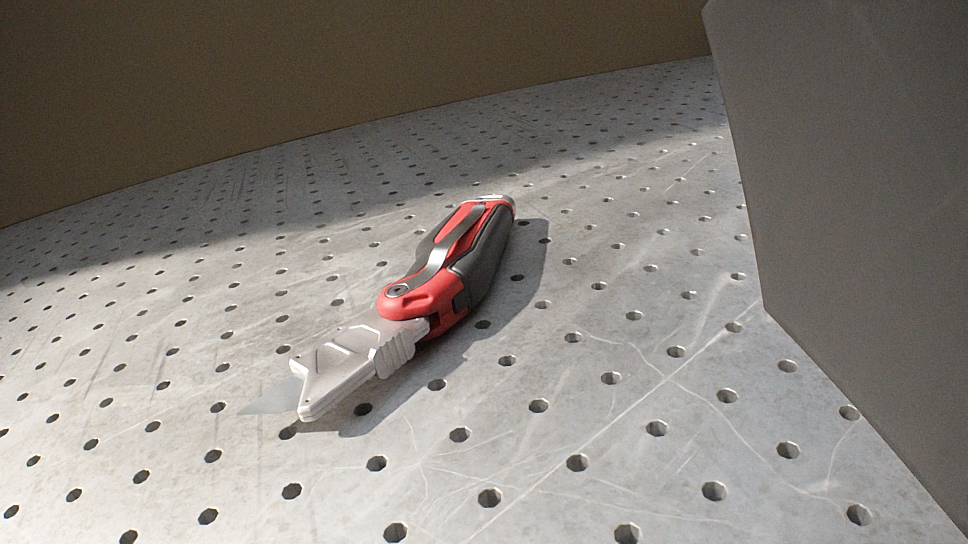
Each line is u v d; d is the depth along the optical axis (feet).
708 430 0.452
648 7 2.047
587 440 0.468
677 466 0.424
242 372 0.638
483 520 0.410
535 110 1.647
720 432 0.447
